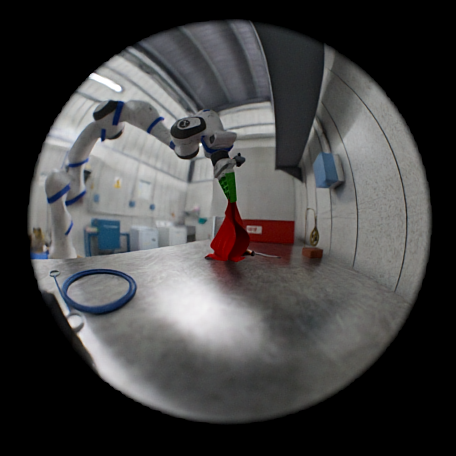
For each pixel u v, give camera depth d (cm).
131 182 186.8
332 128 26.1
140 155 201.4
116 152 136.9
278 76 18.4
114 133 25.1
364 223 18.9
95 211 117.3
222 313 11.4
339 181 29.2
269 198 127.1
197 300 13.7
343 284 13.9
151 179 236.0
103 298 7.4
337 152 28.5
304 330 7.3
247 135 137.1
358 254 20.4
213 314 11.1
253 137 134.5
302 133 47.6
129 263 21.0
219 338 7.5
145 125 27.1
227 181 32.4
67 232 15.4
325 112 25.5
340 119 18.7
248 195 134.3
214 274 23.3
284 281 19.8
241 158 35.2
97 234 79.1
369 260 15.1
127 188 179.9
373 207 15.0
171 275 20.2
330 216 41.2
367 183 16.3
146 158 217.2
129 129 150.5
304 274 22.1
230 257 33.3
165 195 285.1
